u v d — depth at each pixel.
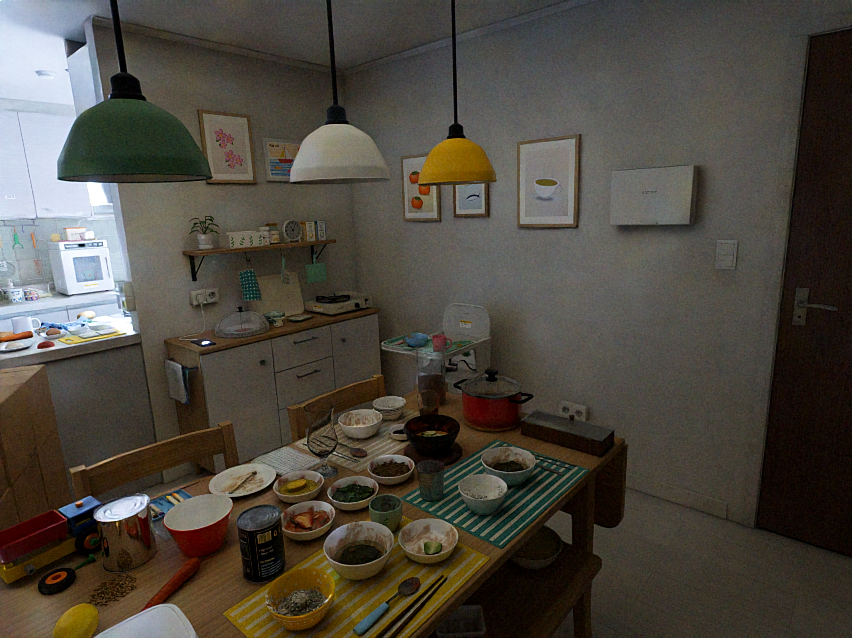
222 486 1.352
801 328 2.040
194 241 2.830
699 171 2.173
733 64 2.027
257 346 2.754
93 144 0.730
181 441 1.477
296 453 1.524
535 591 1.362
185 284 2.820
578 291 2.631
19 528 1.060
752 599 1.880
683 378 2.369
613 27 2.292
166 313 2.761
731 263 2.149
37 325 3.829
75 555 1.108
